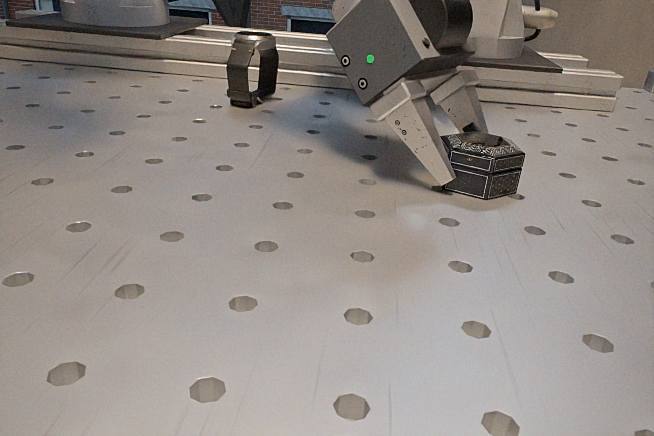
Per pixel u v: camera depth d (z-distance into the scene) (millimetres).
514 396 196
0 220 290
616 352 223
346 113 536
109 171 361
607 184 402
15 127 428
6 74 584
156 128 451
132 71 641
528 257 292
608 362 217
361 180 380
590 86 604
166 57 640
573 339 229
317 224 311
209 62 638
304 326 225
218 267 262
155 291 240
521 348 221
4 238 273
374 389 195
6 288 235
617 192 389
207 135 444
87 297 233
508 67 589
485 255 291
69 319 219
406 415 185
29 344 204
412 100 346
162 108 507
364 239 298
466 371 207
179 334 215
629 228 334
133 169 367
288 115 515
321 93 606
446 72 394
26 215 297
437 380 201
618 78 598
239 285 249
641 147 496
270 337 217
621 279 277
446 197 359
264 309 233
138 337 212
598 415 191
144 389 187
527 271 278
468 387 199
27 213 299
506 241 307
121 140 418
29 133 418
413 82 348
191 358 203
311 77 628
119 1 632
